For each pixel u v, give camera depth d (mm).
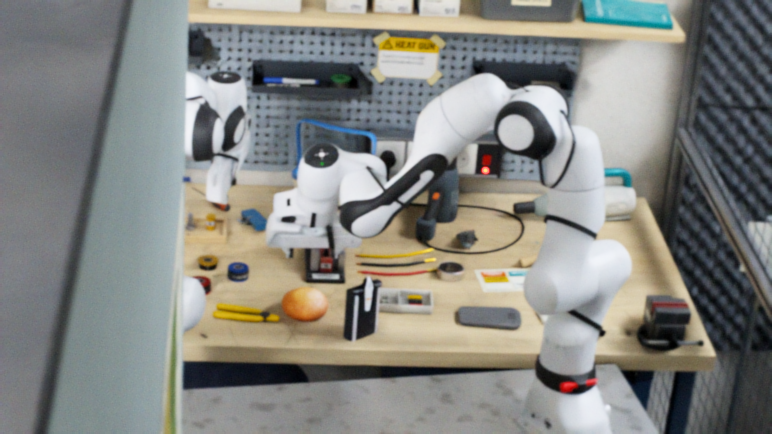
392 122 4196
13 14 879
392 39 4094
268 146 4203
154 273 1423
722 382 4656
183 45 1972
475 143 4183
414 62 4125
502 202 4280
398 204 3292
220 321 3653
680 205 4338
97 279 818
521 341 3664
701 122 4241
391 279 3876
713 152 4299
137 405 1206
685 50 4187
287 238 3495
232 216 4107
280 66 4105
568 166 3149
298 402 3420
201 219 4043
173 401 1969
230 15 3789
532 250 4054
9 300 611
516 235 4119
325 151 3331
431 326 3696
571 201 3173
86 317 760
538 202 4294
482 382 3537
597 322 3294
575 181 3160
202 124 3113
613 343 3682
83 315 744
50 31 859
